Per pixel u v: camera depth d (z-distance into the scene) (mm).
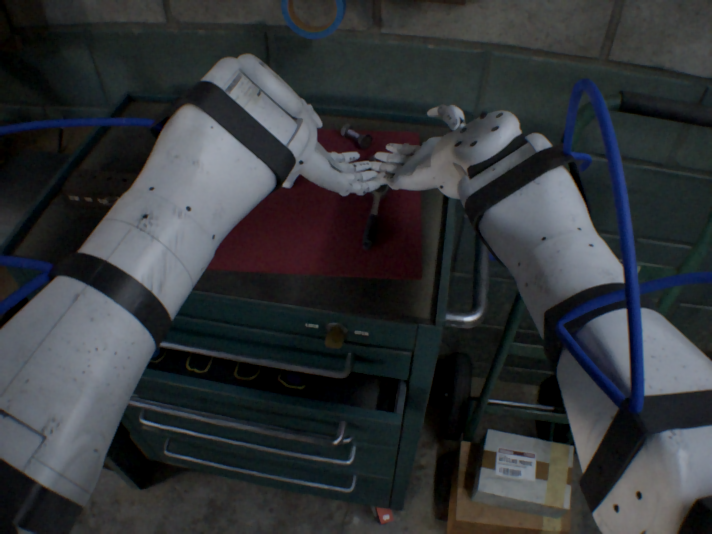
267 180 409
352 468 1117
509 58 922
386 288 725
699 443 246
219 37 993
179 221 354
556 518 1268
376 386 863
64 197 856
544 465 1275
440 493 1478
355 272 738
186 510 1447
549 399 1673
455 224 1252
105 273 319
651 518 244
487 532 1326
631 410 258
